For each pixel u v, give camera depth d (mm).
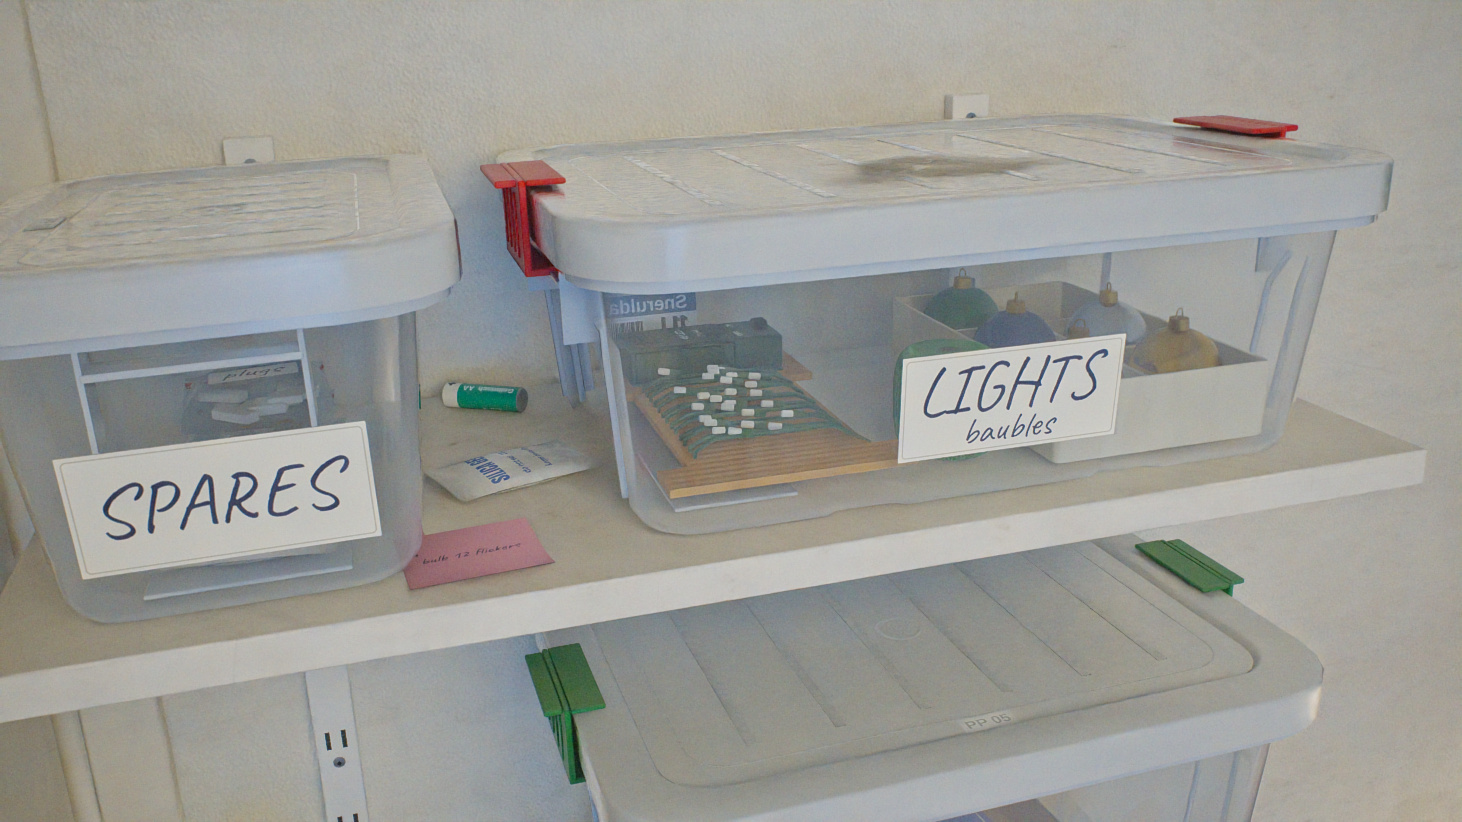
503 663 852
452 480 618
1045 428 584
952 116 818
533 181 569
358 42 712
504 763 875
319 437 484
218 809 823
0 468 710
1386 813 1157
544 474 618
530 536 565
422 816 868
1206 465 623
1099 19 840
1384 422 1017
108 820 789
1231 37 873
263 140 701
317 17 702
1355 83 914
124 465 467
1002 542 575
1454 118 949
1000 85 833
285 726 820
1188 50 866
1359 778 1133
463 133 743
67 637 490
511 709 864
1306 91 904
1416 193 959
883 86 810
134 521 476
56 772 733
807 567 548
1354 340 983
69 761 771
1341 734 1109
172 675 480
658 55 763
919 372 553
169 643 483
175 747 802
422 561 544
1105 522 588
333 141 723
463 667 844
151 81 687
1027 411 578
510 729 868
